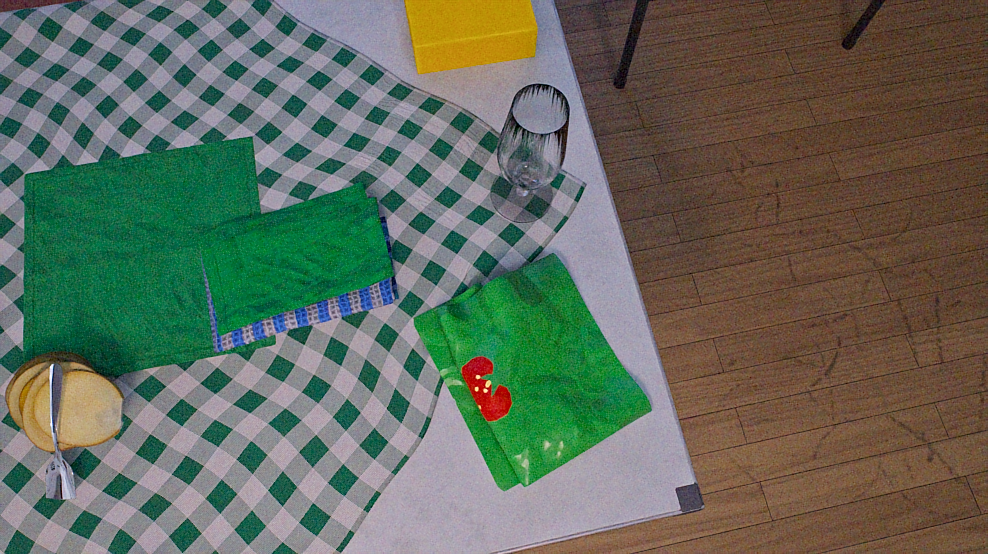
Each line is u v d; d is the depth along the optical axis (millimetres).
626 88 1825
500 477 767
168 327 818
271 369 805
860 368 1584
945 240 1696
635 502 764
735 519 1468
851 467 1509
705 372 1573
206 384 797
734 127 1792
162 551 732
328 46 956
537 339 797
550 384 794
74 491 733
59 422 731
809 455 1516
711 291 1639
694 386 1562
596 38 1877
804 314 1625
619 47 1868
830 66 1861
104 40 953
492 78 946
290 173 890
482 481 768
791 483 1495
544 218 875
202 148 899
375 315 829
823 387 1567
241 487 760
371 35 966
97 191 875
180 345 811
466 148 908
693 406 1547
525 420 769
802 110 1813
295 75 940
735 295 1637
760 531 1461
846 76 1851
